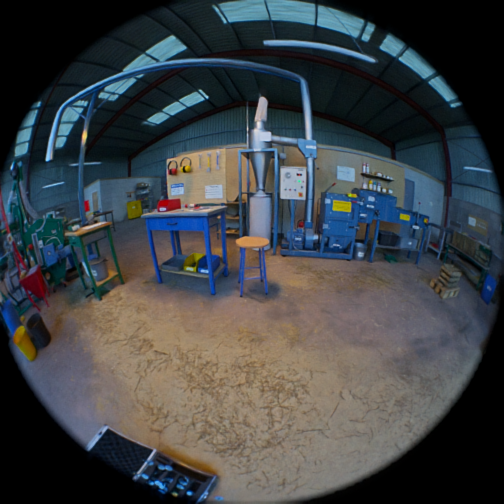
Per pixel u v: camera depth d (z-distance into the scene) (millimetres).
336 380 683
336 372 741
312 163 2241
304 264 2302
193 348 991
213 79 4849
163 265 1750
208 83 5102
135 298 1476
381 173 2463
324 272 2056
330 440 301
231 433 427
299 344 1027
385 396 423
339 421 404
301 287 1755
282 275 2032
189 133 8899
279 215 3505
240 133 8352
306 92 1758
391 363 639
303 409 545
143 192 8456
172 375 748
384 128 5134
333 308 1367
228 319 1311
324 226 2279
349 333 1042
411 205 3603
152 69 1008
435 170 3064
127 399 471
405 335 813
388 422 227
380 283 1657
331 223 2242
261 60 3305
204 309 1425
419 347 620
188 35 1468
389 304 1252
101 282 1365
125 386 555
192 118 8282
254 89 5895
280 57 2921
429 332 687
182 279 1930
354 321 1157
